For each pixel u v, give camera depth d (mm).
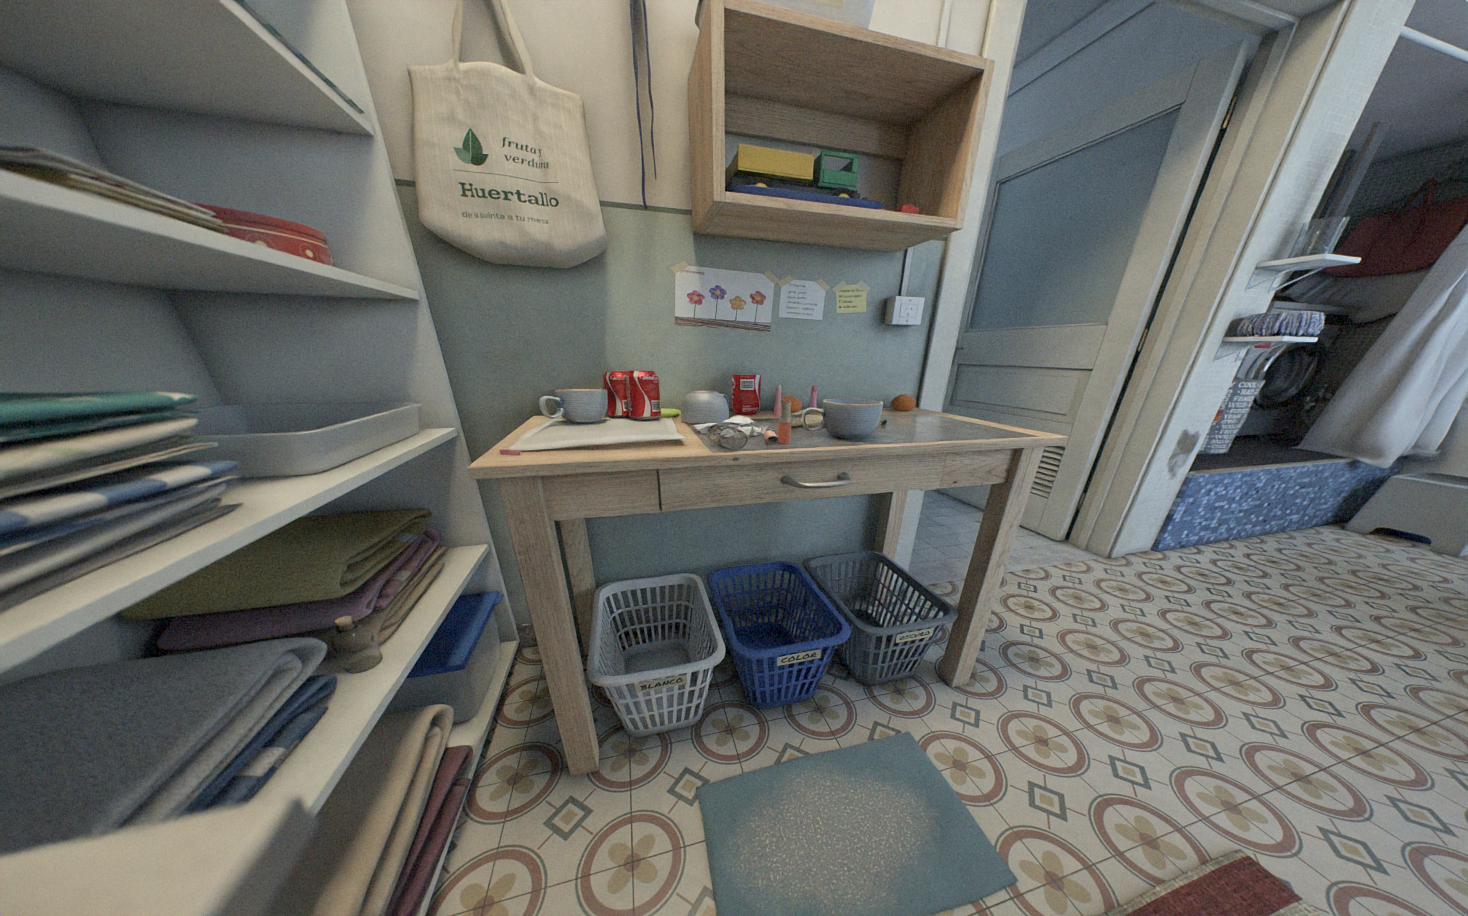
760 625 1204
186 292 662
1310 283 2250
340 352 743
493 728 894
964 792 778
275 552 593
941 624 929
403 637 640
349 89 623
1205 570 1611
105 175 348
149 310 627
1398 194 1975
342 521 731
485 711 860
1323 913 615
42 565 264
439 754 673
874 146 869
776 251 912
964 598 951
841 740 879
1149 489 1579
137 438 321
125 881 112
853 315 1016
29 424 277
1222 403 1822
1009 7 834
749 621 1263
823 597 1006
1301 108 1119
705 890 631
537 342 859
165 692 400
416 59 659
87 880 112
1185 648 1175
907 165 892
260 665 437
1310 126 1133
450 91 647
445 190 666
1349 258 1188
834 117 829
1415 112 1630
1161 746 877
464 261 775
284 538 665
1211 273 1313
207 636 555
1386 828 729
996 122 913
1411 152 1932
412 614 696
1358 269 2026
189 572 318
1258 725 931
